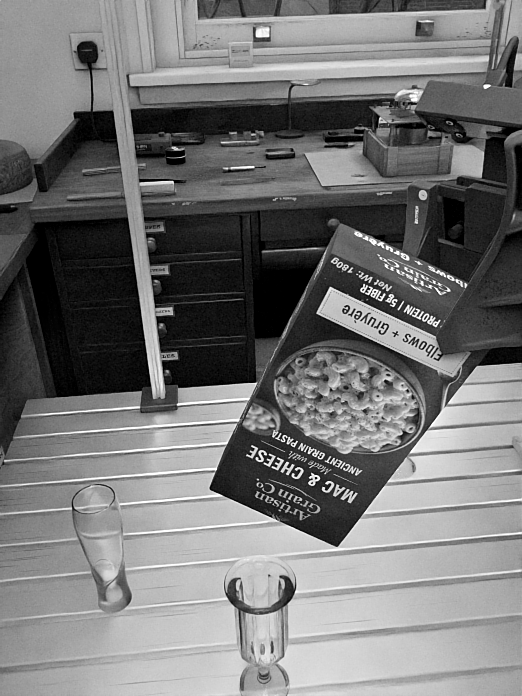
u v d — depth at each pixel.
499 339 0.335
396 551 0.783
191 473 0.923
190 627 0.700
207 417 1.029
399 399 0.383
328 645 0.676
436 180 1.338
